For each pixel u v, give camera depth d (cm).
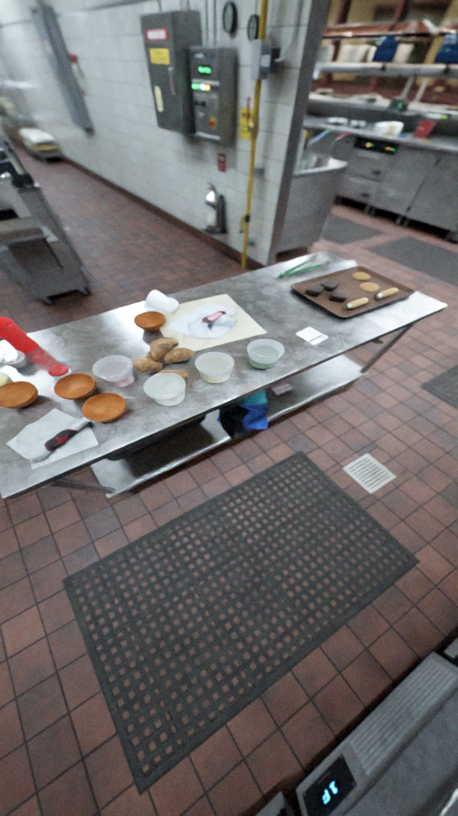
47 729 94.5
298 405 149.1
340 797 71.8
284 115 172.5
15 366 85.6
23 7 338.9
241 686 100.6
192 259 307.4
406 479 149.8
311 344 94.7
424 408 179.7
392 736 78.9
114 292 265.2
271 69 154.0
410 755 70.6
